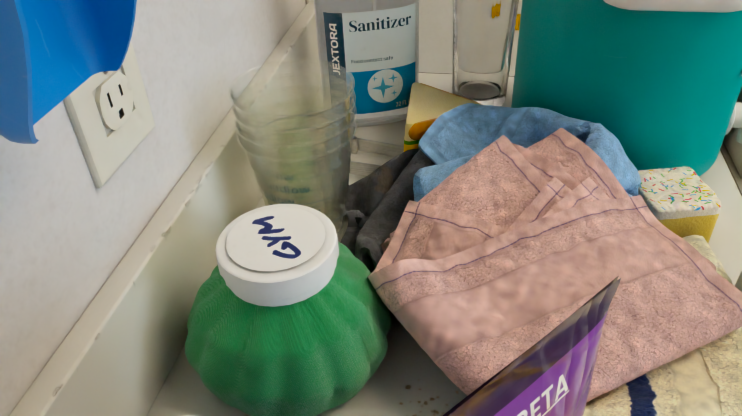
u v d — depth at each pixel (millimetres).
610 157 471
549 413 238
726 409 345
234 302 382
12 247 302
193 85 476
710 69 497
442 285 398
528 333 374
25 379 318
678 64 490
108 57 270
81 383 335
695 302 382
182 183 458
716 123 541
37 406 310
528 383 225
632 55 492
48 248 328
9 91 203
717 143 565
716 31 477
